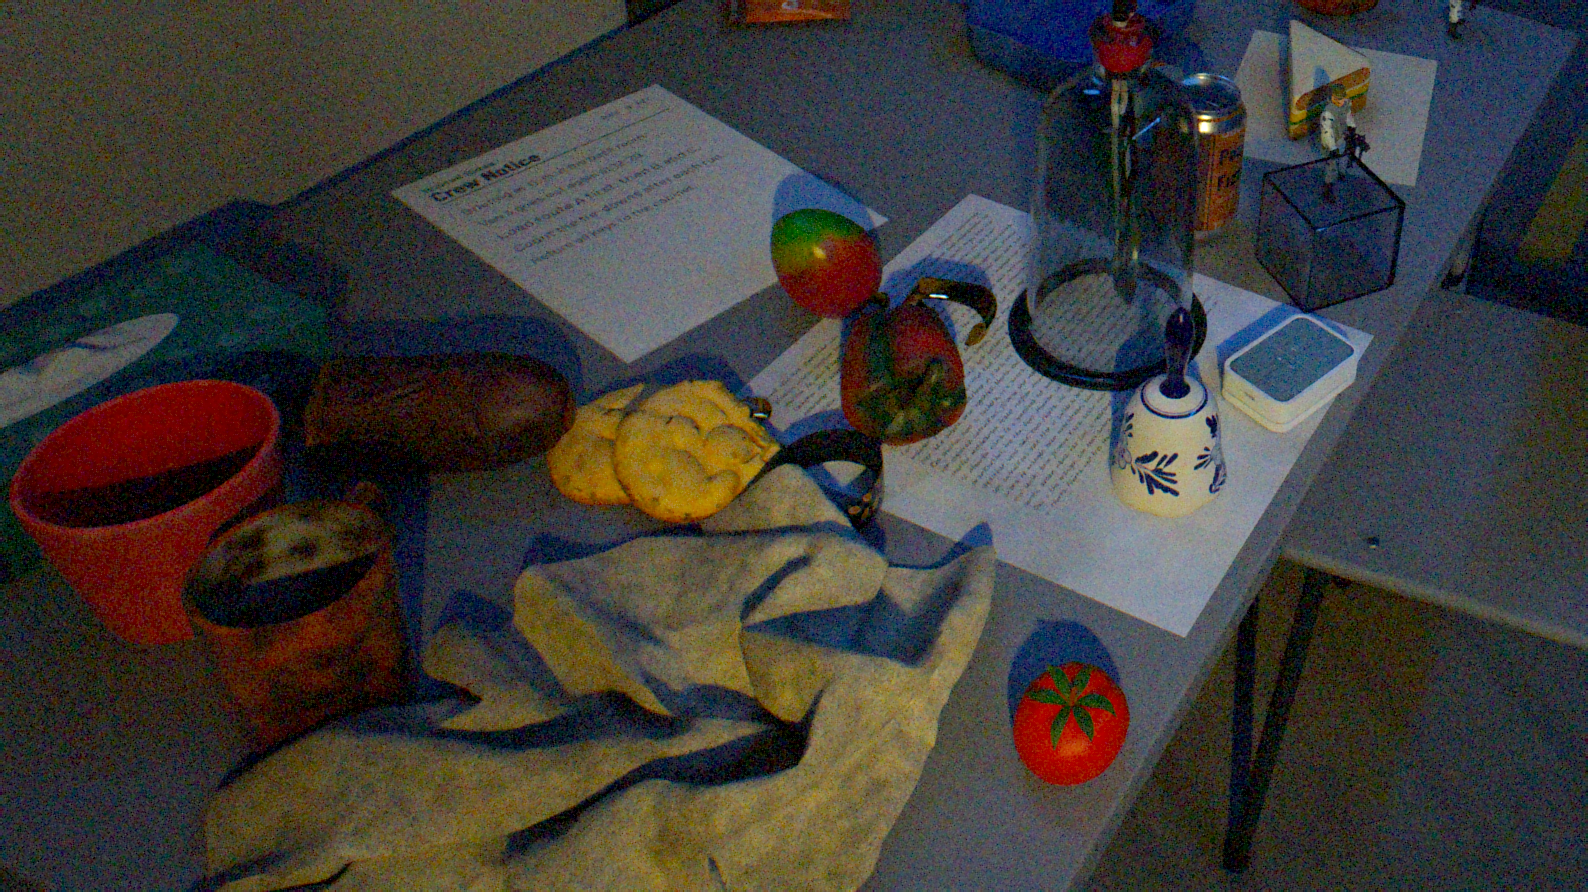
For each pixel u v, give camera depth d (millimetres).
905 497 933
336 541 770
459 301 1032
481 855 708
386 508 805
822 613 813
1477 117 1410
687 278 1079
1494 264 2457
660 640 818
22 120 975
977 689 825
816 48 1369
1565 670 1786
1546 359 1563
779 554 842
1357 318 1137
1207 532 940
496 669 753
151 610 766
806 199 1175
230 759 739
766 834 733
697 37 1359
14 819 701
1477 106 1427
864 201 1184
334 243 1066
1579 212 2616
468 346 997
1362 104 1387
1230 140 1145
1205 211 1166
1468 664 1776
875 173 1218
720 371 1007
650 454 894
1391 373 1515
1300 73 1346
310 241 1065
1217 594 900
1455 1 1522
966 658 826
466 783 701
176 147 1074
